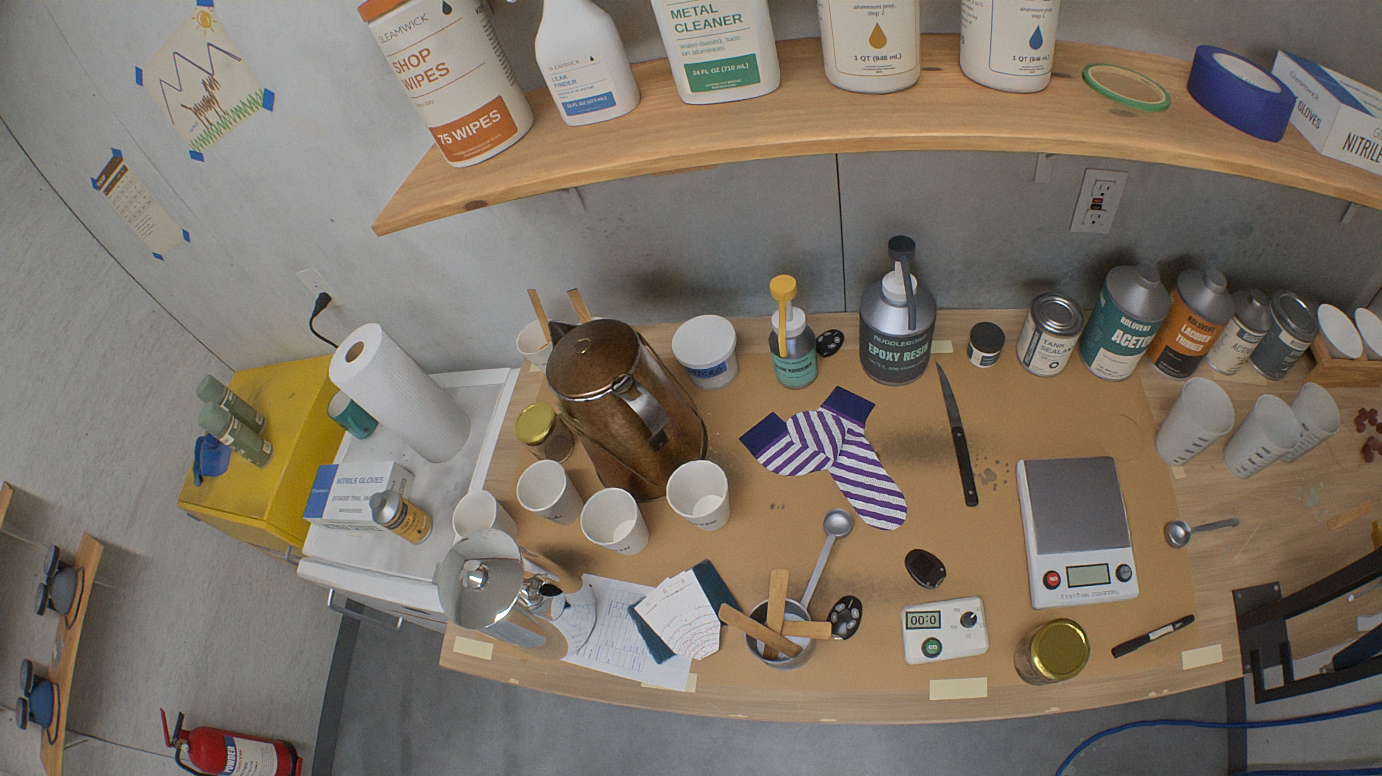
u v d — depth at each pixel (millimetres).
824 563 646
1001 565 608
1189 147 305
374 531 895
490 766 1379
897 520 668
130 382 895
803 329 724
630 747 1361
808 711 570
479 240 809
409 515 829
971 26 347
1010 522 634
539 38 389
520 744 1409
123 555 834
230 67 475
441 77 392
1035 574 570
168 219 721
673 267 838
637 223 765
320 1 428
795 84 431
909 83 389
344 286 918
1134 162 539
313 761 1344
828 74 411
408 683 1570
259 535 986
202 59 448
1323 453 524
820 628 515
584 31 380
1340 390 557
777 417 787
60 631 562
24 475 547
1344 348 533
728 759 1299
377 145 639
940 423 730
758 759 1284
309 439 1025
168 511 1006
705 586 669
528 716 1455
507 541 563
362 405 788
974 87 386
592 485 794
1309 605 389
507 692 1507
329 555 901
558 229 783
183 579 1024
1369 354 498
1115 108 345
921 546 647
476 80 412
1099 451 649
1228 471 574
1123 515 567
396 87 559
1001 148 351
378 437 1038
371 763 1418
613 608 686
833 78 406
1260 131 293
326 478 920
